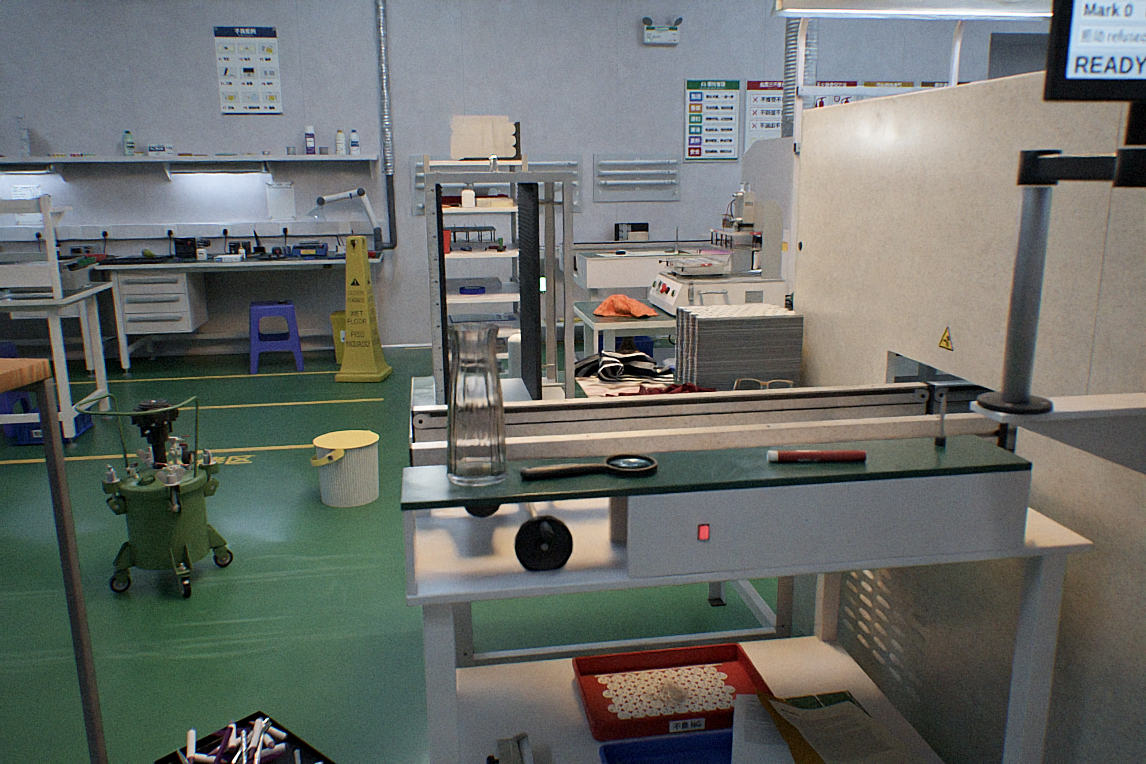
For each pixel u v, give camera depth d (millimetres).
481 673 1980
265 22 6408
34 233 6433
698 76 6962
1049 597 1327
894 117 1879
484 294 4232
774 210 3571
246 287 6786
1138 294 1255
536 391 2095
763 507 1211
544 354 6715
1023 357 1153
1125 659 1309
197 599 2900
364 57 6561
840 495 1225
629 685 1910
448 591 1173
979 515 1266
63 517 1738
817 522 1228
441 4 6563
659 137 7018
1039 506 1482
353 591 2944
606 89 6876
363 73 6583
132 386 5830
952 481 1247
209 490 3049
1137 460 1227
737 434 1474
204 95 6451
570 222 2019
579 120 6896
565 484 1189
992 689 1632
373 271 6778
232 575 3070
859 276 2063
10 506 3733
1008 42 7834
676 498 1188
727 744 1694
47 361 1683
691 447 1467
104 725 2240
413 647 2594
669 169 7073
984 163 1585
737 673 1953
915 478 1237
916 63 7206
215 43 6387
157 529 2884
